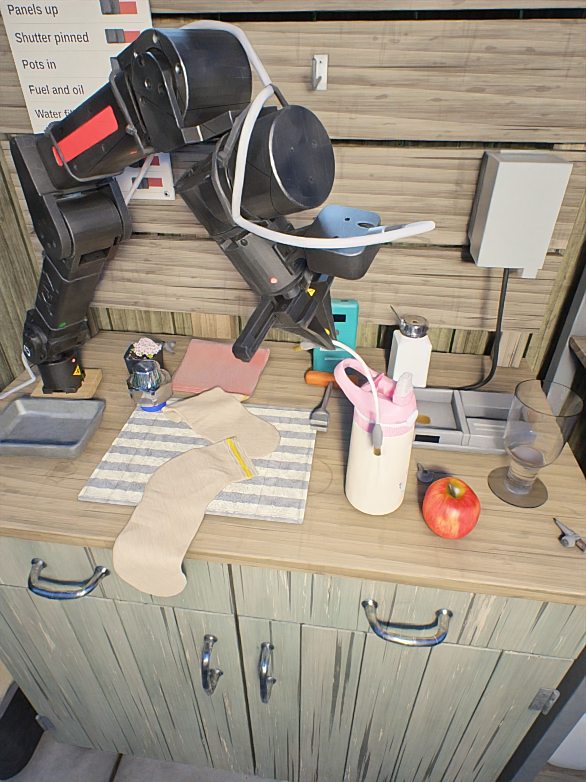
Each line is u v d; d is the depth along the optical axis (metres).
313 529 0.587
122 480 0.648
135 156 0.427
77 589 0.679
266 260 0.383
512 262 0.647
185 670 0.775
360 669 0.704
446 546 0.566
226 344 0.916
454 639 0.622
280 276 0.394
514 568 0.542
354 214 0.354
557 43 0.601
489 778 0.852
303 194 0.312
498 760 0.806
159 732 0.940
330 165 0.329
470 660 0.645
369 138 0.688
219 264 0.827
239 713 0.840
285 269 0.392
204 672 0.681
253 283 0.404
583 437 1.068
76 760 1.106
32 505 0.619
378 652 0.665
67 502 0.623
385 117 0.671
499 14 0.684
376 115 0.671
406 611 0.602
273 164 0.292
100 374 0.849
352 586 0.588
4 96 0.722
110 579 0.653
